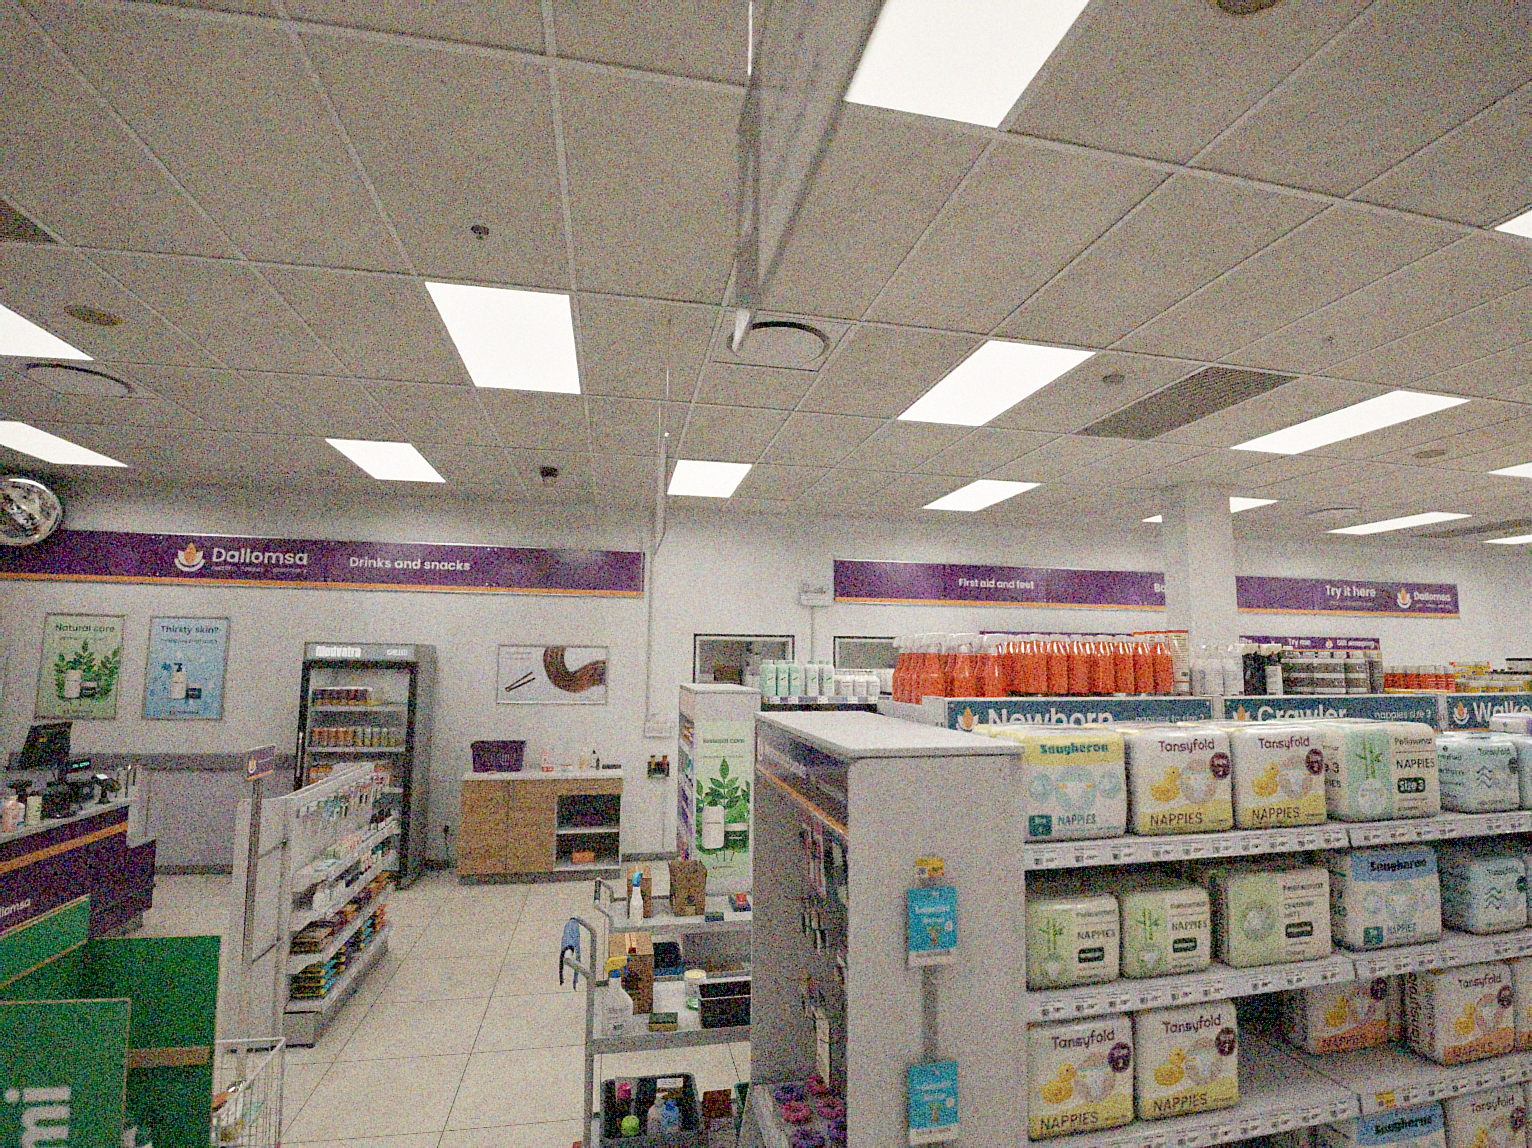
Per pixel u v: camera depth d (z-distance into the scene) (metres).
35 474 5.968
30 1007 1.329
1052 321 3.163
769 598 7.294
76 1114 1.324
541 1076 3.211
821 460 5.432
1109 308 3.034
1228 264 2.670
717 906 3.893
